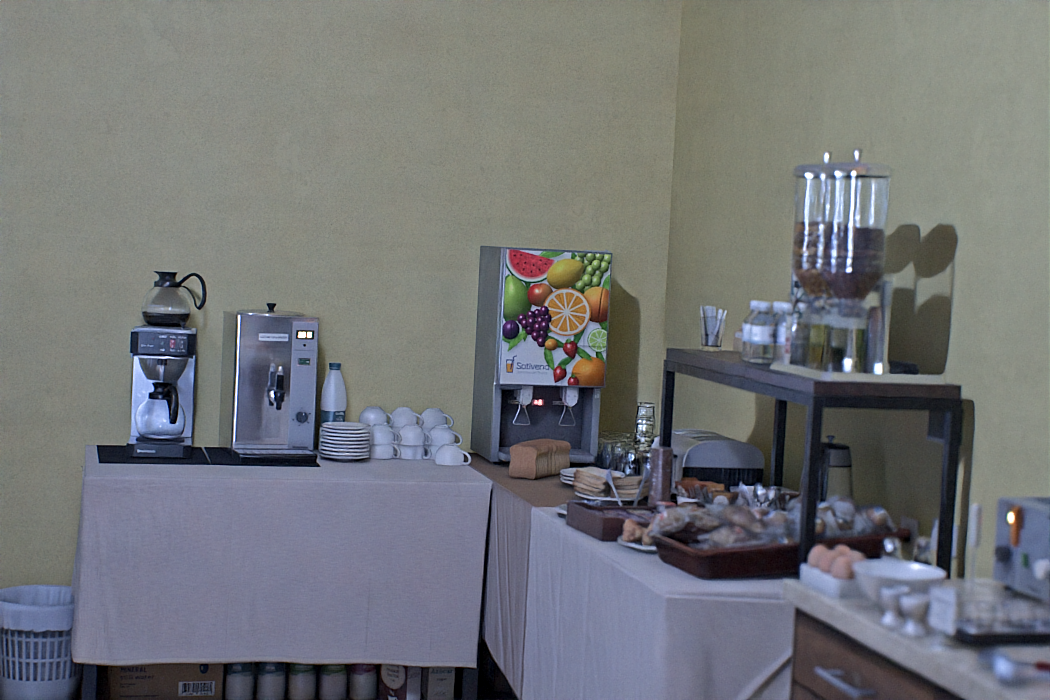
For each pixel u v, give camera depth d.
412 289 5.924
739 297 5.451
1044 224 3.730
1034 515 3.132
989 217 3.958
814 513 3.888
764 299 5.250
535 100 5.980
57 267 5.635
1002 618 2.821
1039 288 3.741
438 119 5.903
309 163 5.808
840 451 4.406
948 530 3.972
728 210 5.570
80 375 5.677
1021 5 3.854
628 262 6.103
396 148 5.875
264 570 5.146
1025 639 2.775
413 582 5.258
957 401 3.953
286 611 5.171
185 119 5.699
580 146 6.031
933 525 4.148
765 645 3.785
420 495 5.243
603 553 4.162
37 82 5.579
